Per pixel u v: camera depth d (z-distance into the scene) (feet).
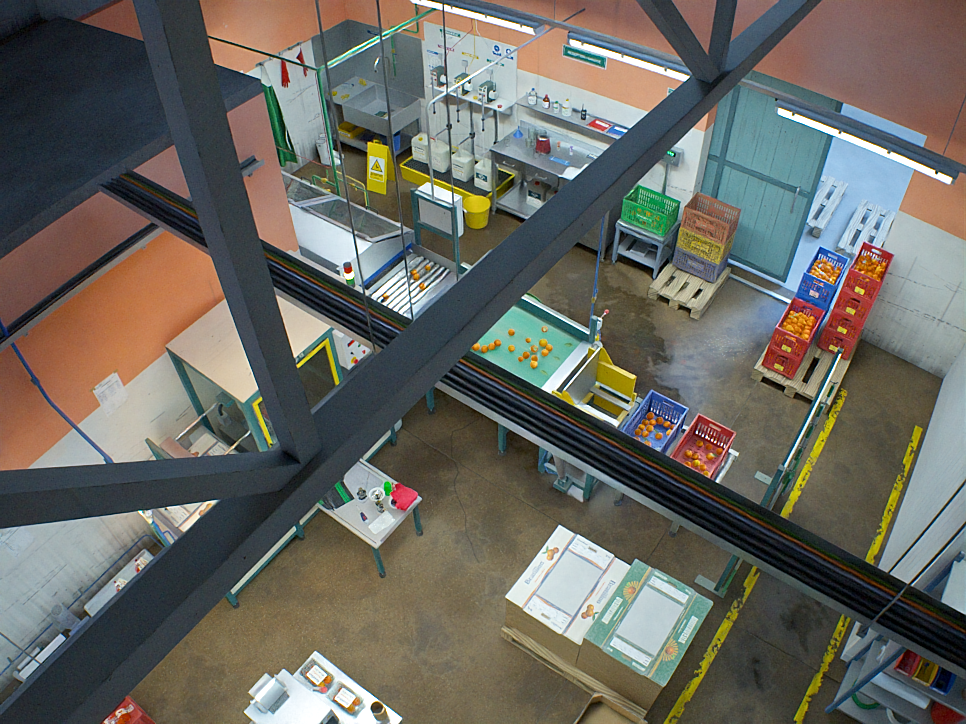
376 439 3.848
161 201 12.483
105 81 16.029
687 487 8.604
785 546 8.040
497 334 20.267
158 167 14.388
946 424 18.721
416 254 22.536
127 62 16.661
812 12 18.358
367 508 17.967
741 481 20.471
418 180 29.770
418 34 27.558
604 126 24.820
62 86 16.062
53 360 14.157
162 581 3.089
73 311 14.111
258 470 3.206
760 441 21.376
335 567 18.871
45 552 15.920
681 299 24.718
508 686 16.773
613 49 16.624
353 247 20.635
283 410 3.174
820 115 14.684
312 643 17.470
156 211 12.274
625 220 25.156
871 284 20.553
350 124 31.818
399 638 17.590
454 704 16.487
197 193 2.376
